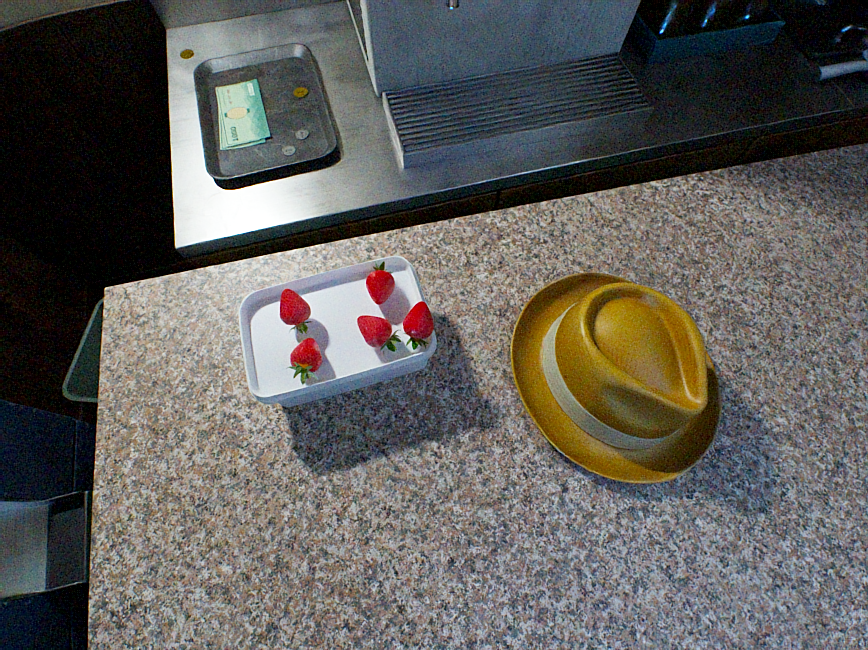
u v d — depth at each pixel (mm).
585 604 472
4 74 845
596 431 524
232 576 478
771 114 780
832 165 719
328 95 781
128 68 910
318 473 521
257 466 523
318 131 742
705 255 646
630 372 472
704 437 528
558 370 528
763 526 503
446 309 606
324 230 714
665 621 466
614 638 460
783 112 782
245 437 536
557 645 457
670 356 480
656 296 497
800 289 626
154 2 801
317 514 504
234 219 675
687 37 792
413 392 561
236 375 566
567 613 468
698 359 462
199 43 833
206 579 477
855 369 579
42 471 697
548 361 553
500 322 600
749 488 519
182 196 691
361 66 812
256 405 552
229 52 824
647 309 503
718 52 844
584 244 650
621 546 494
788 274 635
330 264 632
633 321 484
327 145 729
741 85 808
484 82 762
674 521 505
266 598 471
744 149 827
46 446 717
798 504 513
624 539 497
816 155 727
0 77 848
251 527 498
